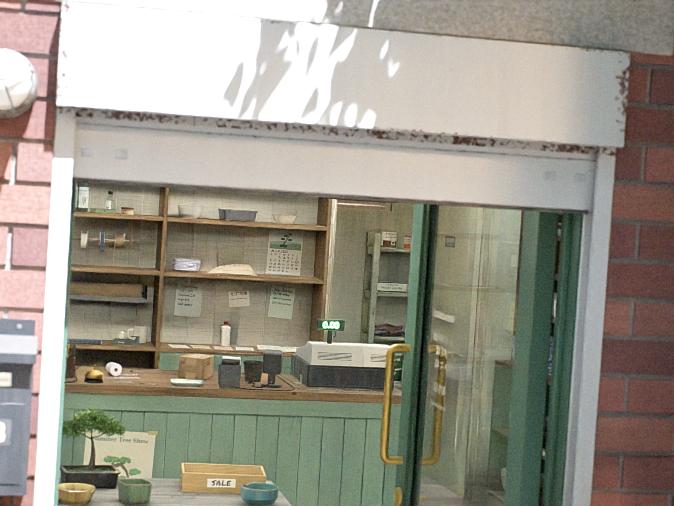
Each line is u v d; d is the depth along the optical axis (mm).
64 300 2680
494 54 2788
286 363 8409
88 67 2632
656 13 2879
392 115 2753
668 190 2908
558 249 9030
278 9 2725
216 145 2745
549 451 3016
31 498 2684
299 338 8740
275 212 8670
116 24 2639
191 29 2667
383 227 10393
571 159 2891
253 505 5159
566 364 2984
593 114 2835
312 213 8716
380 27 2767
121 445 6551
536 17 2829
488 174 2857
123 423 6549
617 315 2902
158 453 6588
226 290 8634
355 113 2738
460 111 2780
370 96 2742
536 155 2878
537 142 2875
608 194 2886
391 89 2750
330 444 6751
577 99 2827
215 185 2748
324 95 2724
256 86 2697
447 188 2841
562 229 3046
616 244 2893
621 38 2867
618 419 2912
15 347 2601
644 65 2892
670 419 2935
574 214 2986
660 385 2929
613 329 2901
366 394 6762
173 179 2731
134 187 8491
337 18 2749
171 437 6597
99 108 2651
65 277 2677
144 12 2648
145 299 8538
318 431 6736
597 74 2832
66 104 2628
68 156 2667
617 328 2903
